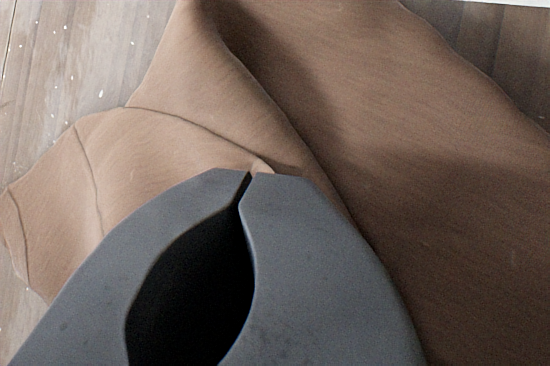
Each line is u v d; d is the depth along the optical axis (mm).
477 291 118
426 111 125
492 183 114
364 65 137
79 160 216
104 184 182
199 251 93
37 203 234
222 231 98
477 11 138
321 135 148
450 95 122
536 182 107
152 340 77
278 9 154
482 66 136
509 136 112
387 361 54
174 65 168
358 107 139
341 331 60
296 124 154
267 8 156
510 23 133
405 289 130
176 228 92
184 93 167
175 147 171
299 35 151
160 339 80
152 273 81
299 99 154
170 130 174
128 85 222
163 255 85
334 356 56
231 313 98
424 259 126
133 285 77
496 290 115
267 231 86
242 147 150
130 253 86
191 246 91
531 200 108
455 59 124
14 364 67
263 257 78
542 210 107
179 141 169
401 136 130
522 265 110
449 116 121
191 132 163
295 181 109
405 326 59
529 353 113
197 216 96
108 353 65
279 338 61
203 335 92
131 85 221
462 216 119
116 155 189
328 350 57
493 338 116
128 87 222
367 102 137
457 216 120
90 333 69
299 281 70
